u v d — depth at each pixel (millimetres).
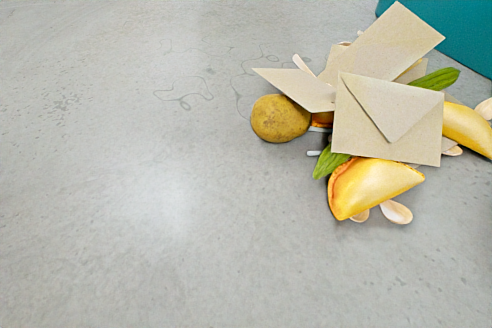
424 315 268
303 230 327
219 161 396
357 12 669
